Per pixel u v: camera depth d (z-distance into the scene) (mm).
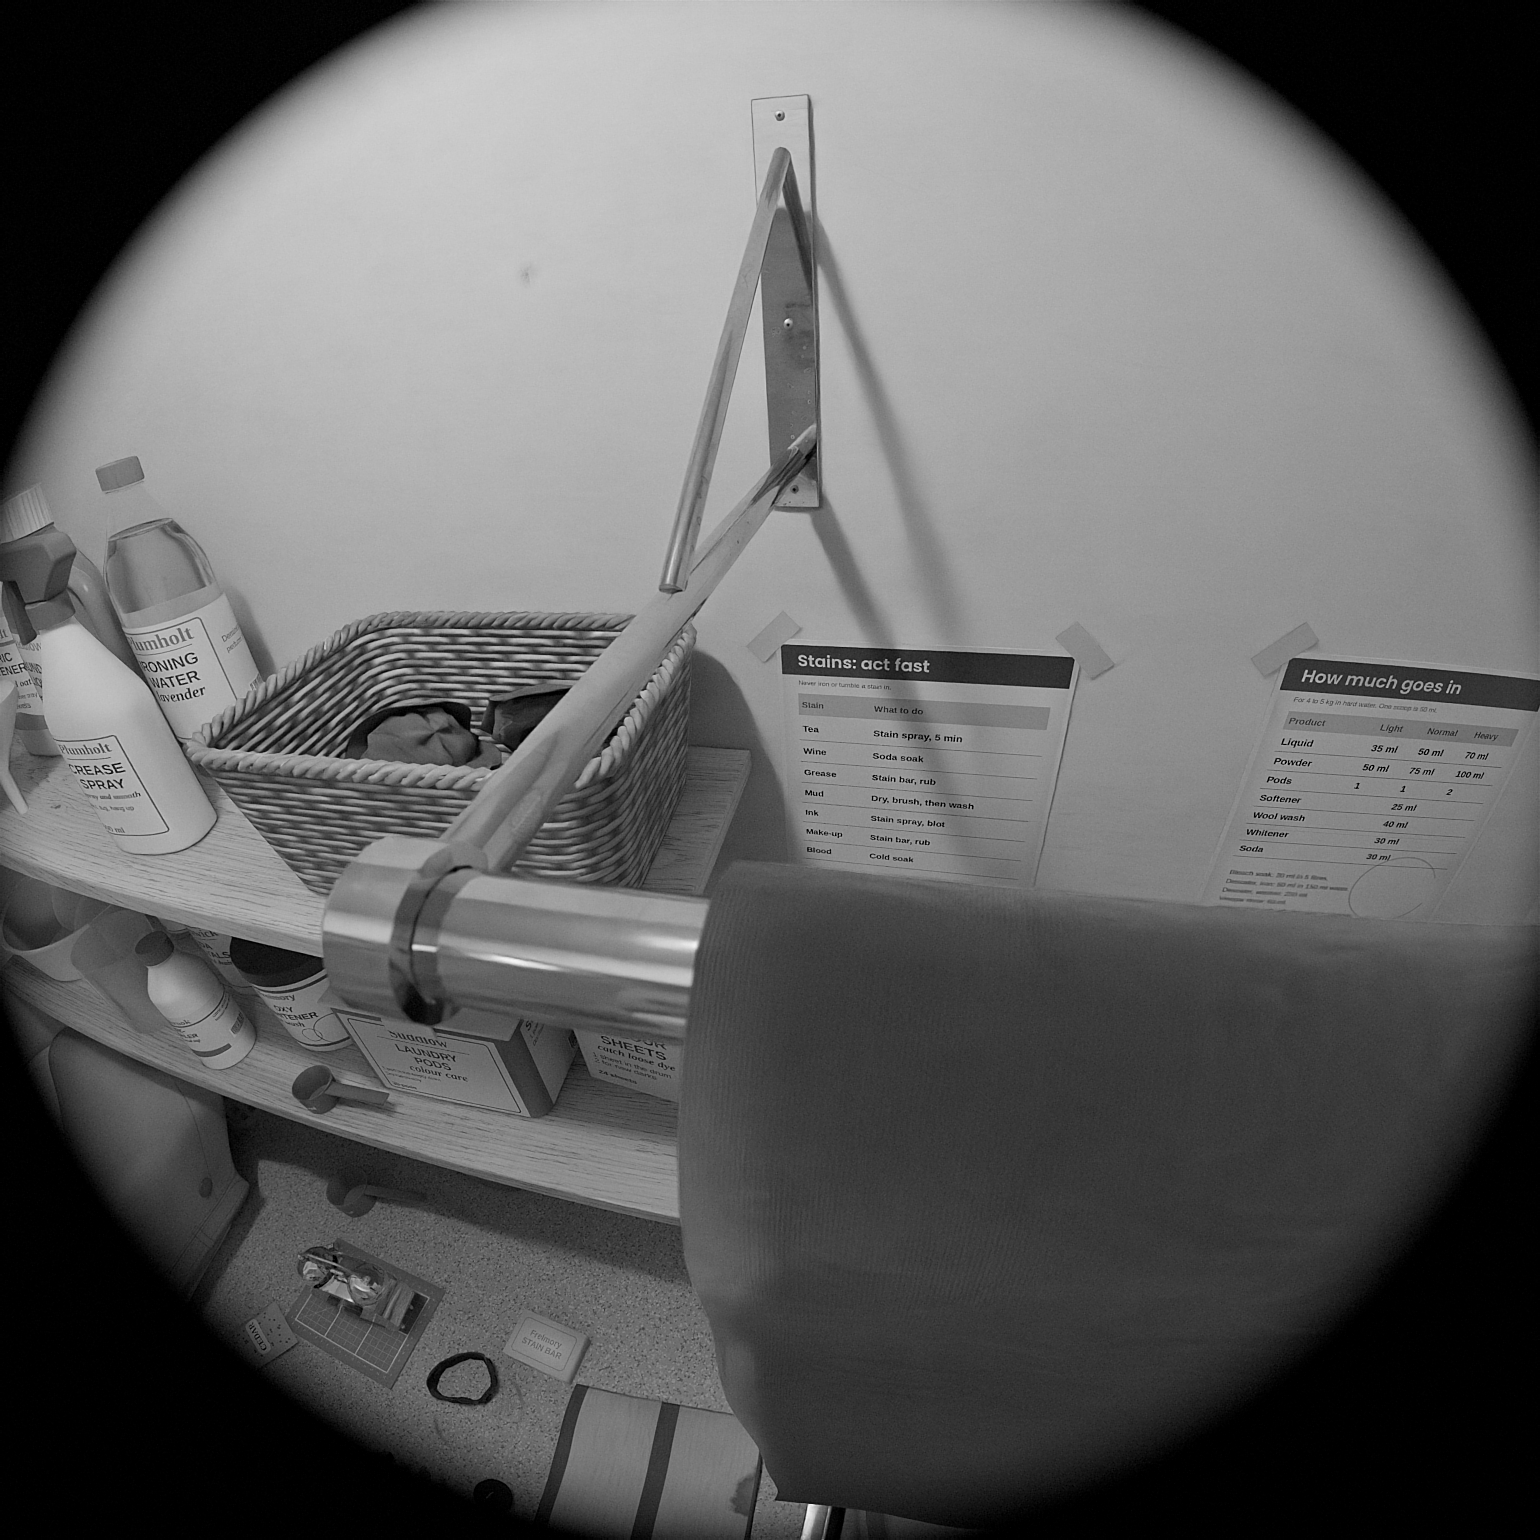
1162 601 456
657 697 413
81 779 461
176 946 813
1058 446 419
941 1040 92
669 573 247
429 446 498
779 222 379
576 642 526
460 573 552
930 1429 170
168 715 546
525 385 461
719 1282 111
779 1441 211
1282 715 478
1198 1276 88
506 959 111
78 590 500
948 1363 127
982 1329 105
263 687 449
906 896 104
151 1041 692
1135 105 314
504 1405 678
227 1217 766
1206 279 353
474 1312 764
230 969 722
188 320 472
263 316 463
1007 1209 91
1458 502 378
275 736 458
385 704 559
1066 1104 88
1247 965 89
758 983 98
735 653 542
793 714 560
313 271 440
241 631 634
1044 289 374
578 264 413
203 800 518
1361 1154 81
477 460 497
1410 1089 80
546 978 110
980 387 410
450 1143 610
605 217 396
